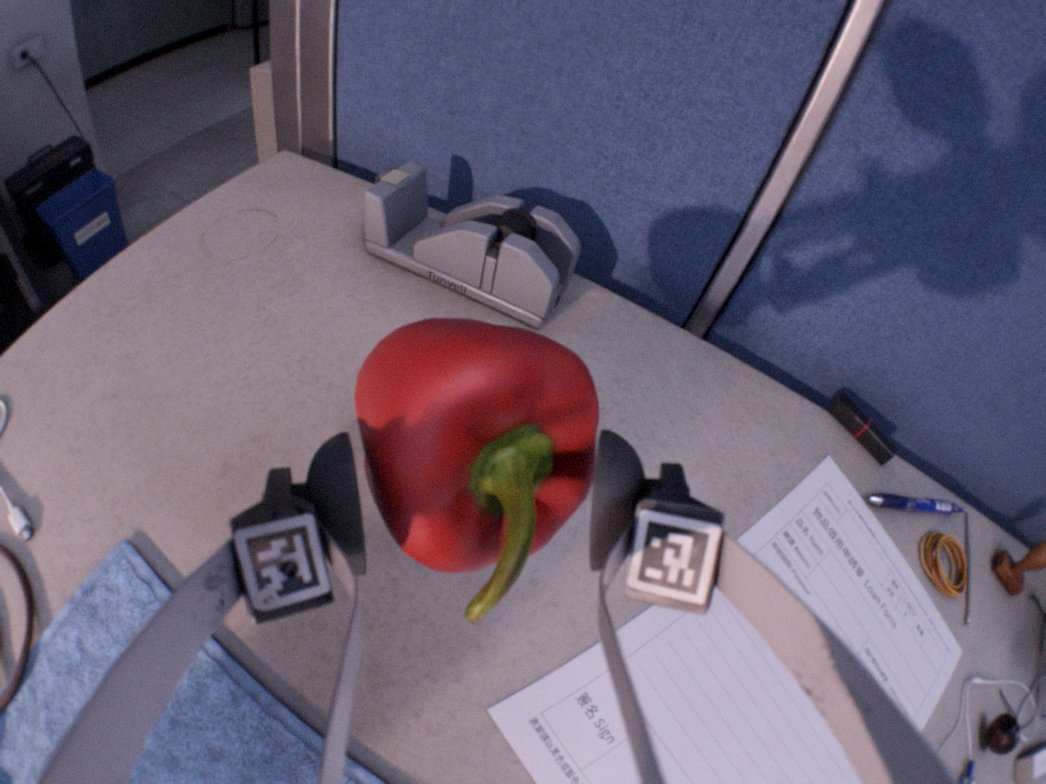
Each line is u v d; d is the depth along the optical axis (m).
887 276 0.286
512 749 0.182
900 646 0.233
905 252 0.267
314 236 0.364
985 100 0.171
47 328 0.256
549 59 0.304
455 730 0.183
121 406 0.240
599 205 0.371
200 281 0.314
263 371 0.280
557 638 0.220
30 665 0.130
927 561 0.277
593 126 0.327
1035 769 0.141
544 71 0.312
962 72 0.170
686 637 0.228
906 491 0.319
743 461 0.308
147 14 2.206
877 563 0.272
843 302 0.318
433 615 0.216
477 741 0.182
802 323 0.349
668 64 0.270
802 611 0.063
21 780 0.088
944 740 0.187
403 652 0.202
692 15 0.239
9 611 0.143
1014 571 0.263
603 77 0.297
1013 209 0.198
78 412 0.228
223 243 0.342
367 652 0.198
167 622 0.055
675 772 0.181
